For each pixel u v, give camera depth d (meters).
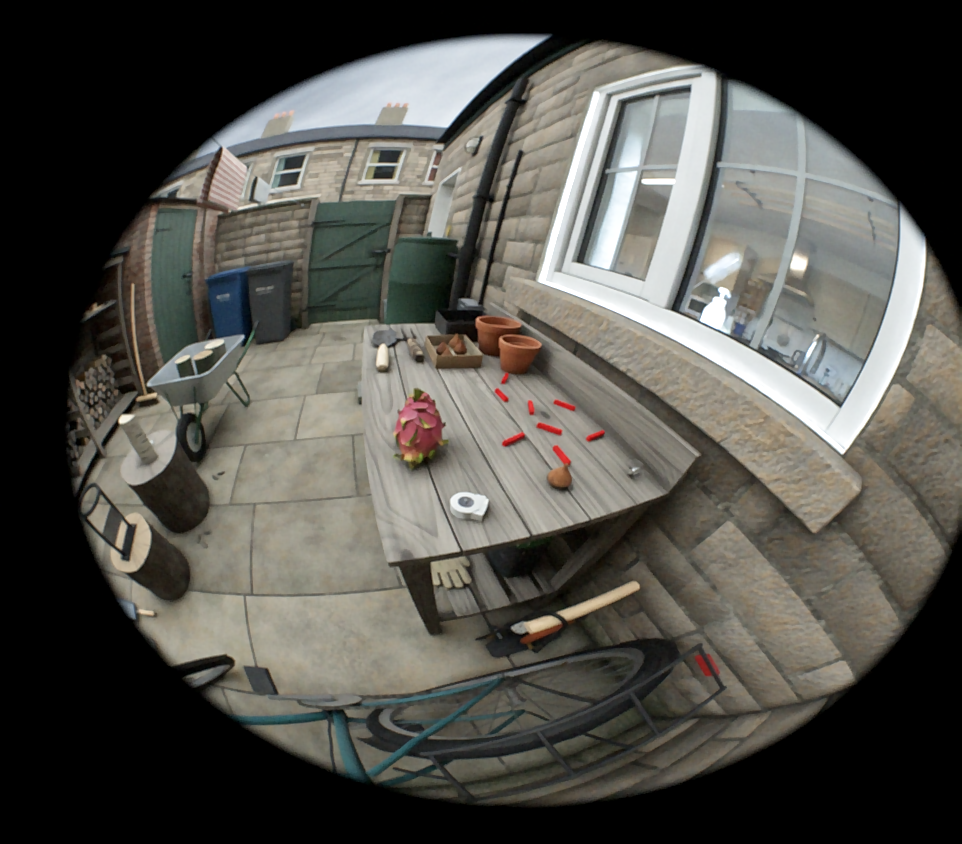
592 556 0.646
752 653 0.326
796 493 0.298
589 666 0.754
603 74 0.298
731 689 0.320
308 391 1.918
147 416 1.128
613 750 0.325
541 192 0.829
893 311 0.165
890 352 0.190
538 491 0.457
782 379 0.383
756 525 0.406
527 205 0.921
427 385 0.669
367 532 1.130
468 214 1.498
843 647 0.149
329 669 0.542
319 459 1.412
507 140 0.944
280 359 2.259
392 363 0.736
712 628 0.444
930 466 0.121
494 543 0.362
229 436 1.330
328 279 2.763
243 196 3.753
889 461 0.193
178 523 0.678
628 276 0.698
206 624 0.429
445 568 0.798
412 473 0.439
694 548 0.533
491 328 0.801
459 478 0.451
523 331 0.893
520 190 0.937
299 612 0.704
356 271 2.859
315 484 1.266
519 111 0.780
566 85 0.451
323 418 1.701
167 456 0.654
